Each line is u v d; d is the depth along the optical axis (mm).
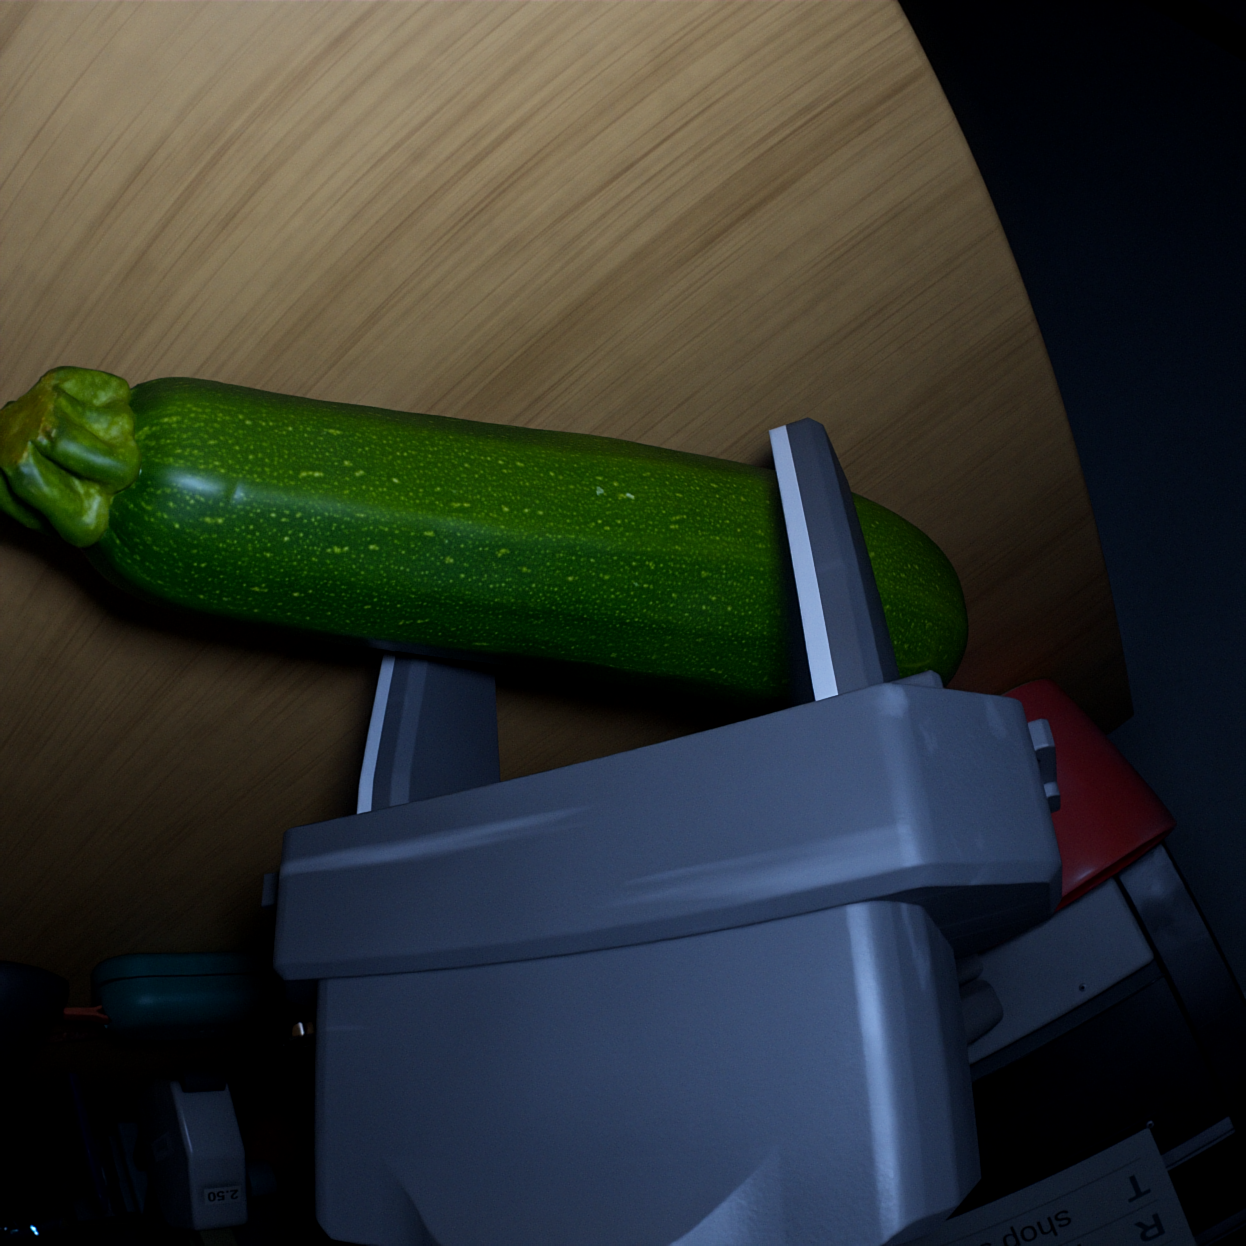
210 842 241
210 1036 308
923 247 159
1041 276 710
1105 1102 458
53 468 98
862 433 200
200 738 201
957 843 90
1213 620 555
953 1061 92
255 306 122
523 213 127
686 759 106
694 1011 92
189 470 106
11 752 177
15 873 218
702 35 111
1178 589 577
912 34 119
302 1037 316
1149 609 587
